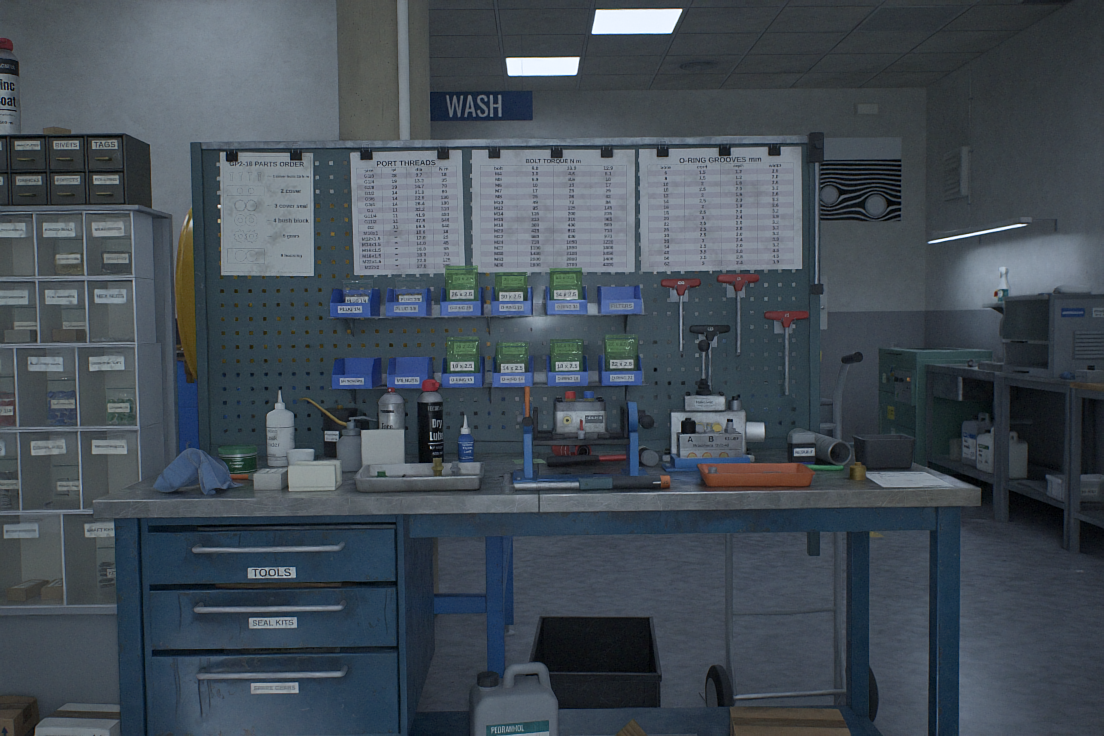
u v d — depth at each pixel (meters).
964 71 8.186
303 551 2.165
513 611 4.170
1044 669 3.711
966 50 7.727
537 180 2.835
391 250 2.840
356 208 2.833
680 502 2.181
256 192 2.827
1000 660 3.812
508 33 7.119
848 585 2.866
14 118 2.614
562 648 3.669
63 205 2.566
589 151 2.832
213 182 2.828
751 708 2.523
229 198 2.827
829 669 3.738
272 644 2.213
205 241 2.835
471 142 2.819
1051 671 3.689
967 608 4.488
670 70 8.245
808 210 2.850
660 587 4.897
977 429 6.900
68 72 5.655
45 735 2.576
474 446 2.862
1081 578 4.969
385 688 2.221
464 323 2.855
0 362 2.573
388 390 2.565
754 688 3.557
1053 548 5.606
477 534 2.214
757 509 2.218
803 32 7.187
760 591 4.805
